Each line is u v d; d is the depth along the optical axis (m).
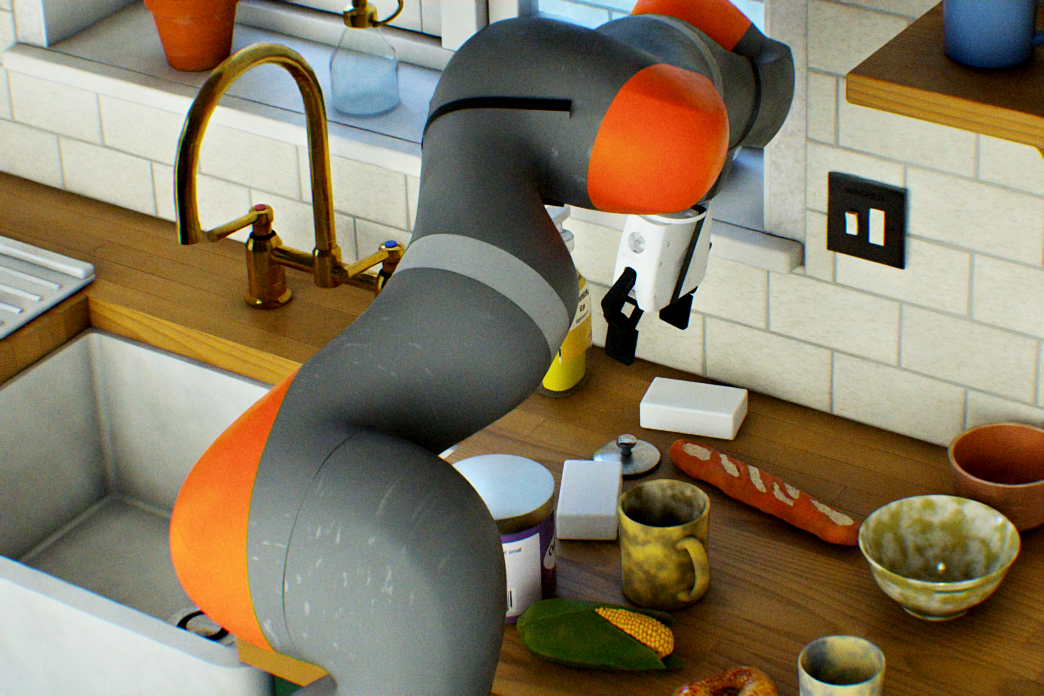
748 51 2.458
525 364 1.978
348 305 3.059
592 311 2.938
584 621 2.416
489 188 2.020
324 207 2.957
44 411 3.071
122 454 3.173
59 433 3.103
